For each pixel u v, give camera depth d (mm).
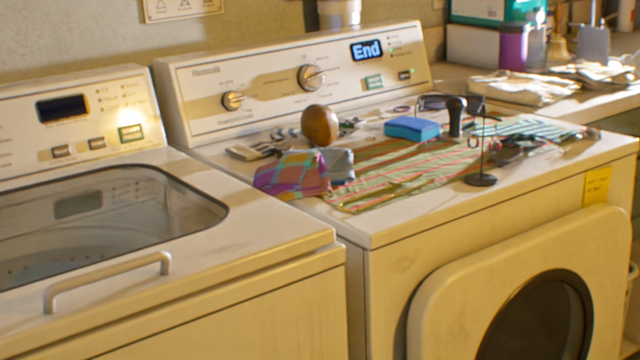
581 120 1770
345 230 1216
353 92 1835
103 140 1500
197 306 1013
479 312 1302
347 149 1454
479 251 1314
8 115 1411
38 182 1360
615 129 1908
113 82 1520
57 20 1640
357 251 1203
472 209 1290
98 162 1454
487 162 1446
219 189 1293
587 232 1432
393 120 1634
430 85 1968
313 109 1523
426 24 2261
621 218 1489
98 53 1710
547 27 2327
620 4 2569
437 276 1249
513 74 1976
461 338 1291
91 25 1685
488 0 2126
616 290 1548
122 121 1527
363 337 1249
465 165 1436
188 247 1084
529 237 1356
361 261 1201
